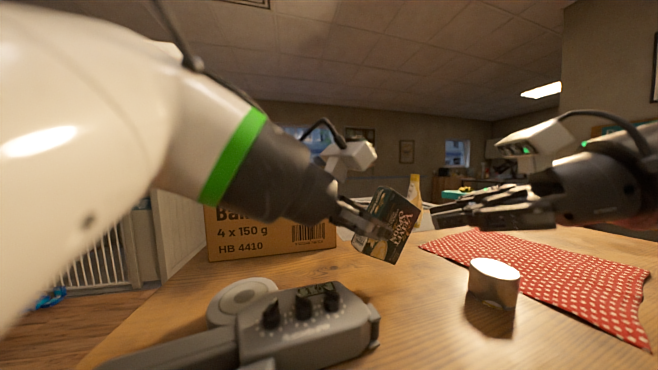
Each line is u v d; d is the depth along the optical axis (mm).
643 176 129
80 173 57
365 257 384
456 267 335
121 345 182
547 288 261
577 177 154
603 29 1274
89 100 62
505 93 3363
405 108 4292
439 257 376
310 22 1740
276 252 398
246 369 135
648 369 140
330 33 1885
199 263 361
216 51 2137
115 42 85
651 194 126
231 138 120
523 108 4184
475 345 181
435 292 268
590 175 149
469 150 5217
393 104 4012
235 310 192
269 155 136
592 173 149
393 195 255
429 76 2788
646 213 134
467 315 222
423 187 4886
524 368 155
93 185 61
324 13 1637
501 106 4078
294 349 152
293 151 153
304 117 3903
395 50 2171
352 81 2961
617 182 138
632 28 1141
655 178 121
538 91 3200
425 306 240
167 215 1618
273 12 1611
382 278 307
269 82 2957
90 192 61
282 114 3781
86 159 59
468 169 5123
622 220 157
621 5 1175
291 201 151
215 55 2213
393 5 1550
